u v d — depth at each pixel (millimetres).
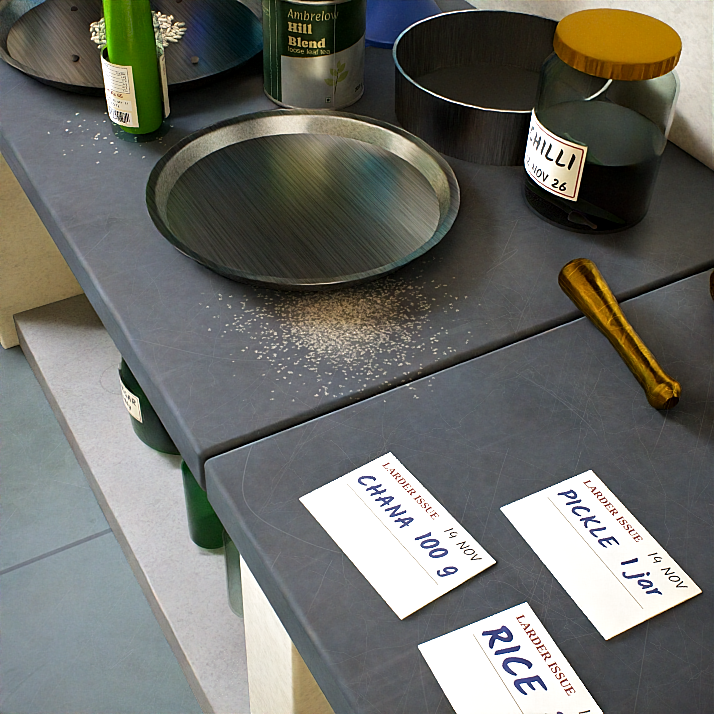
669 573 621
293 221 867
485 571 619
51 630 1554
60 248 884
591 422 713
